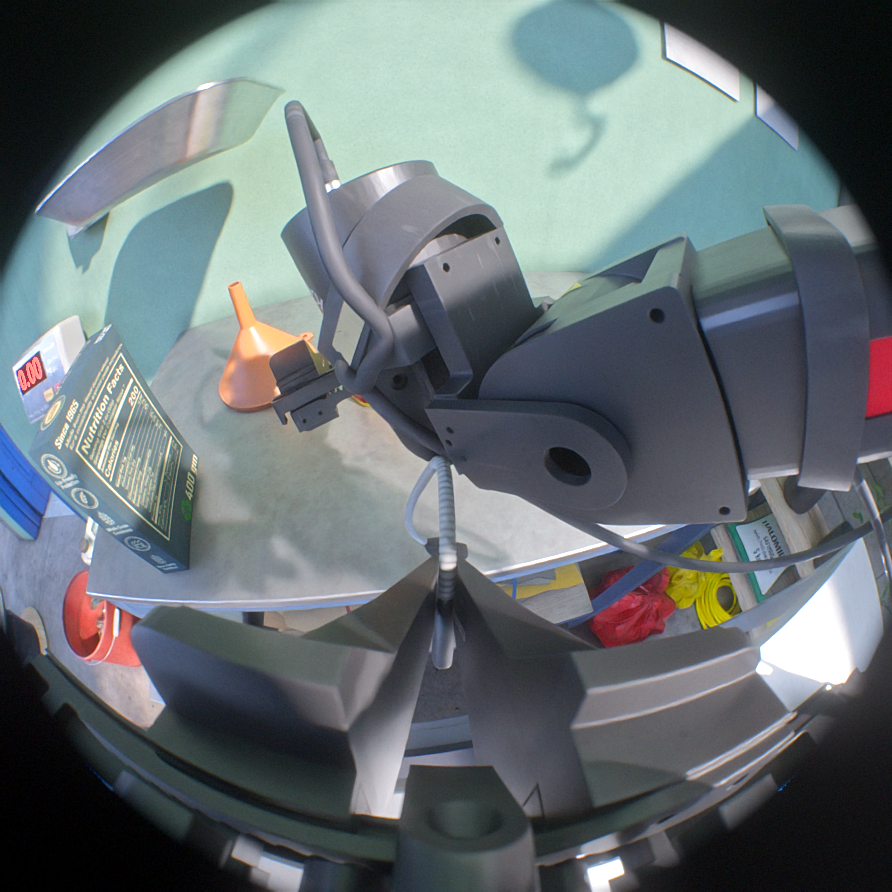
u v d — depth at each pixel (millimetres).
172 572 257
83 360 160
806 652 151
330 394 252
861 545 195
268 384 378
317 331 479
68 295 350
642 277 90
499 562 275
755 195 432
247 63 200
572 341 69
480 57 274
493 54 269
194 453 331
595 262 597
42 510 1016
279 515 300
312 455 342
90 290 375
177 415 385
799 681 136
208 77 190
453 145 400
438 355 127
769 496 668
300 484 321
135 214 322
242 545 280
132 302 442
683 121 331
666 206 494
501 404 89
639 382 65
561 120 369
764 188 408
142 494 217
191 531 285
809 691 124
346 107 320
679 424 64
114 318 446
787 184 372
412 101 331
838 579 183
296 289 544
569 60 269
